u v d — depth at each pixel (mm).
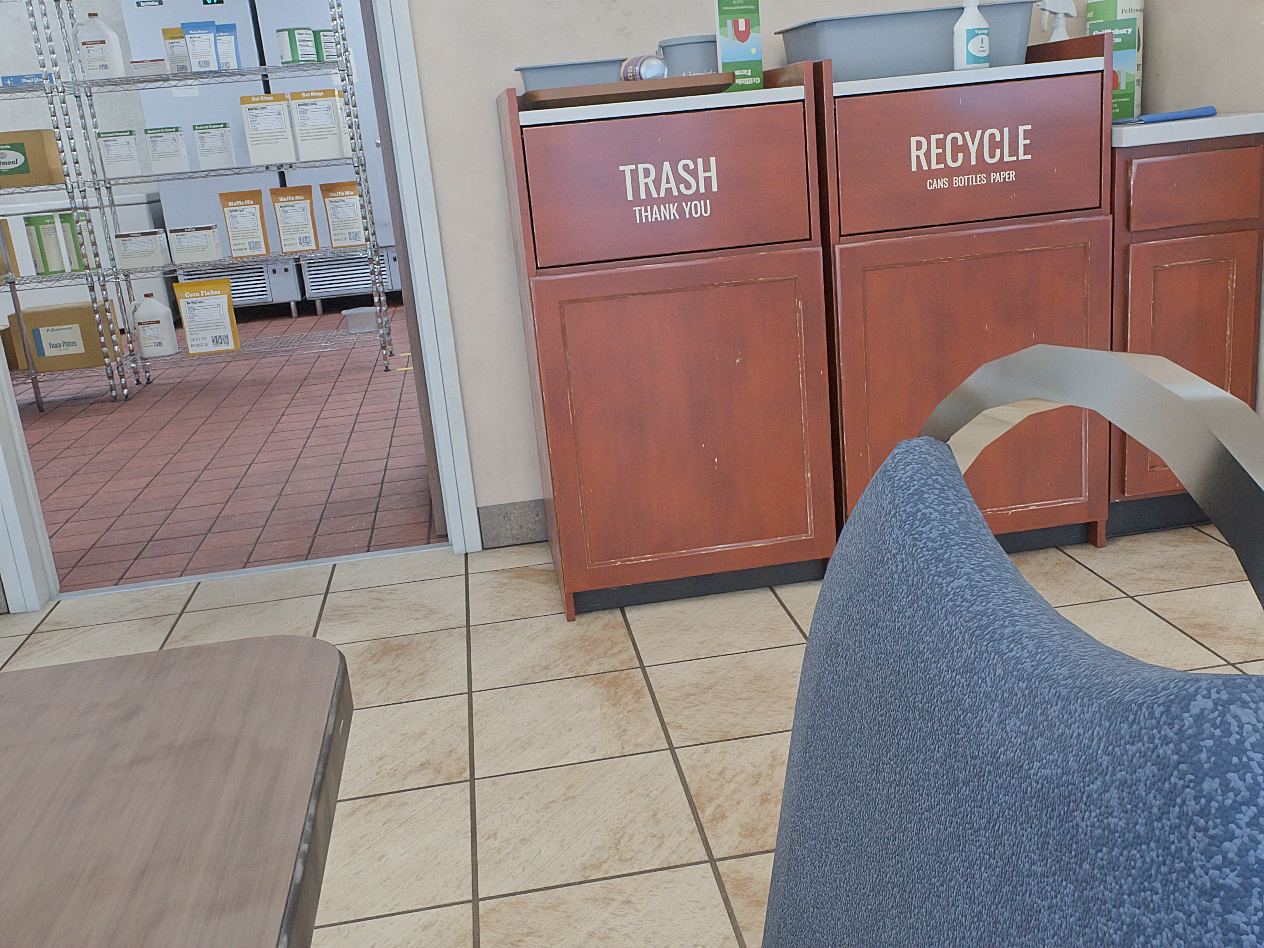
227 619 2830
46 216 5652
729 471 2581
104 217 5827
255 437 4660
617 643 2496
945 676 426
